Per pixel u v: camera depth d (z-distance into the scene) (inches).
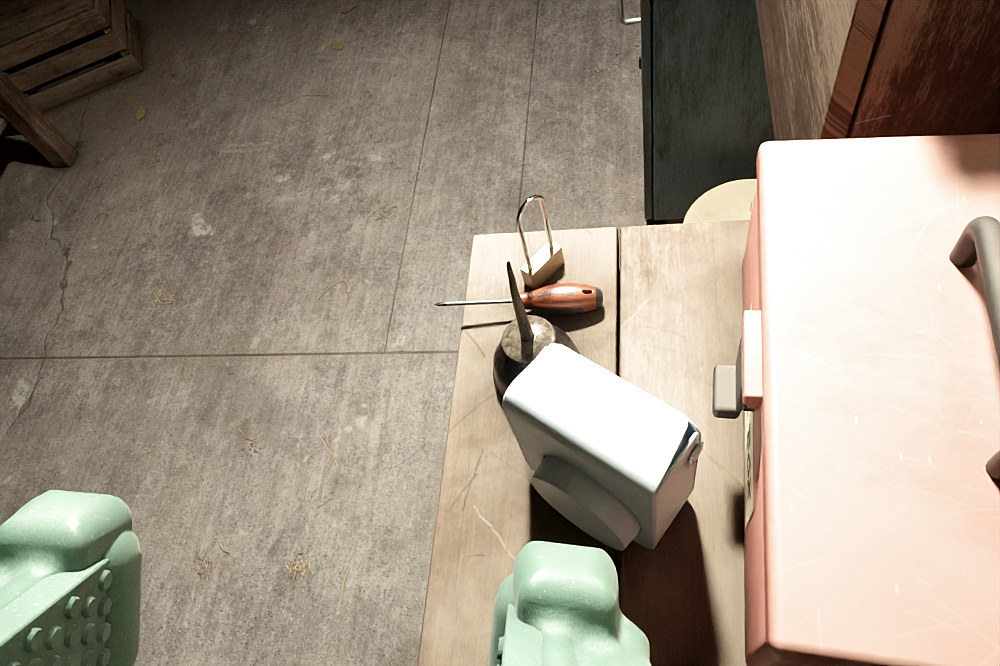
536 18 87.25
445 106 82.85
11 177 95.28
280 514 61.44
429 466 60.54
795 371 15.83
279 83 92.30
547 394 17.14
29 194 92.49
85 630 4.01
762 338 16.63
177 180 87.13
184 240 81.47
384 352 67.53
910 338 15.62
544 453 18.84
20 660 3.45
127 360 74.28
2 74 83.43
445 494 22.03
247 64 96.03
